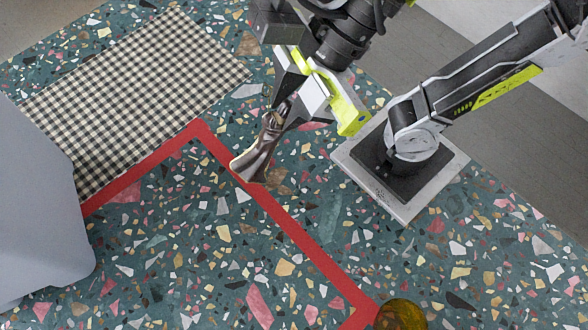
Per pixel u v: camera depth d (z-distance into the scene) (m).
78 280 0.695
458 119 1.801
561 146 1.738
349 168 0.765
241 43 0.919
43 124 0.833
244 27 0.939
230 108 0.845
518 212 0.741
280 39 0.378
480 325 0.661
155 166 0.791
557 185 1.662
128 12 0.964
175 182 0.776
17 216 0.503
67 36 0.935
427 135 0.629
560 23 0.469
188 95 0.859
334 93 0.425
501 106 1.827
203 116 0.838
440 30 2.021
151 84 0.872
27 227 0.517
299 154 0.798
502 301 0.676
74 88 0.870
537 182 1.669
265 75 0.880
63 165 0.735
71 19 2.086
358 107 0.406
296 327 0.663
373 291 0.686
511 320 0.663
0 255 0.486
